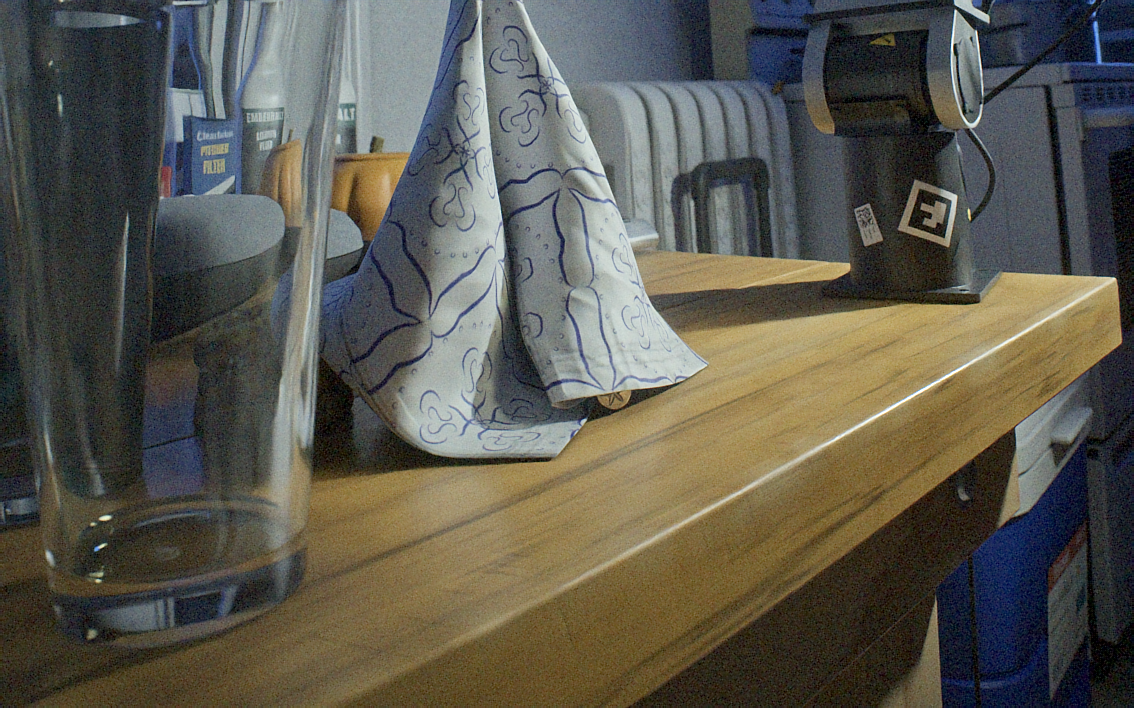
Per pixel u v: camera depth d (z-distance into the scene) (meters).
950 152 0.561
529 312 0.375
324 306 0.362
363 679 0.190
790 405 0.361
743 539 0.280
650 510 0.271
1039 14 2.307
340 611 0.219
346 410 0.381
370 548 0.255
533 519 0.269
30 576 0.242
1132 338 1.539
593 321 0.377
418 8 1.504
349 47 1.390
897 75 0.560
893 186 0.553
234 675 0.192
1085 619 1.271
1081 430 1.269
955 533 0.486
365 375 0.329
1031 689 1.066
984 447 0.406
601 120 1.462
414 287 0.341
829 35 0.601
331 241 0.639
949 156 0.559
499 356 0.370
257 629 0.212
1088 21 2.341
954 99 0.541
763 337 0.474
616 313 0.386
